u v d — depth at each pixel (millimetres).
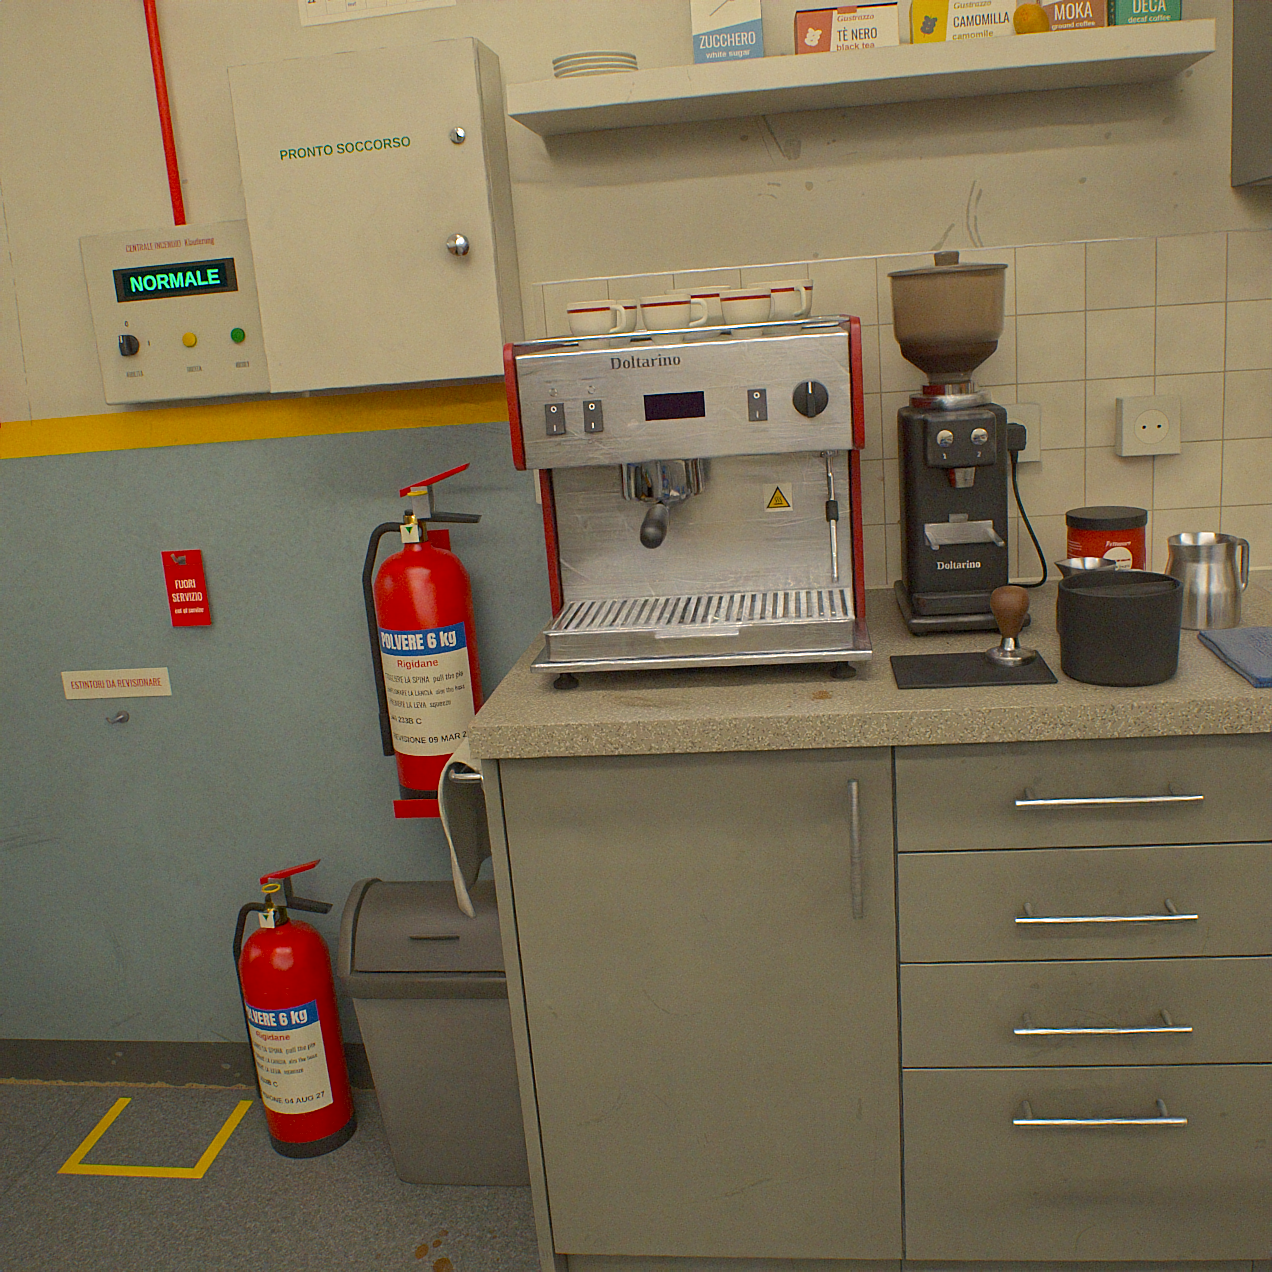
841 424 1430
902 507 1766
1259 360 1807
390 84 1716
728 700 1456
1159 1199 1530
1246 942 1433
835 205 1832
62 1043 2372
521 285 1914
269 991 2052
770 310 1526
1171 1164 1516
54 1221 2007
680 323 1481
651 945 1522
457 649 1922
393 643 1911
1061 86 1726
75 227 1971
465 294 1777
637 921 1516
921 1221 1577
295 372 1834
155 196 1944
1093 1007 1475
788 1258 1691
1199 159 1757
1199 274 1787
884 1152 1557
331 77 1722
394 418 1989
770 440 1444
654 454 1464
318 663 2110
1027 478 1889
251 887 2234
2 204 1975
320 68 1721
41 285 2001
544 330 1918
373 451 2006
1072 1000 1476
